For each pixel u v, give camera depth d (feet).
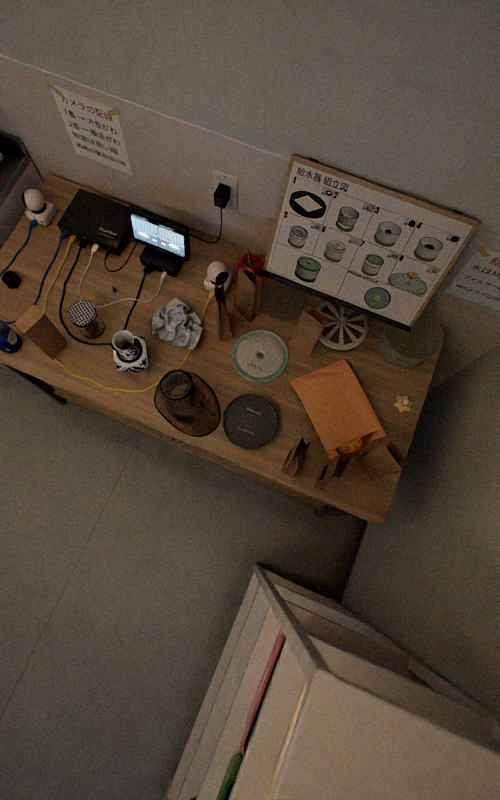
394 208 3.255
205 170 3.852
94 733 5.734
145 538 6.375
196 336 4.257
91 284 4.508
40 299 4.455
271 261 3.970
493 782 1.602
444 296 4.080
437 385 5.706
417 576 4.068
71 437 6.742
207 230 4.655
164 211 4.659
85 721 5.768
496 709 2.466
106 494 6.529
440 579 3.641
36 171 4.899
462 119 2.594
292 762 1.608
